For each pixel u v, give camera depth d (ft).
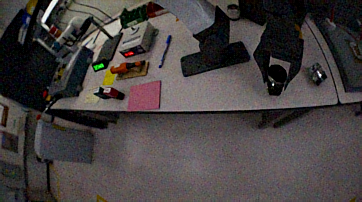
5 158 3.002
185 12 0.681
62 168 6.251
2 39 0.937
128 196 3.983
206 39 0.805
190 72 1.210
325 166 1.765
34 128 6.752
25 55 1.969
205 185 3.284
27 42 1.680
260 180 2.725
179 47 1.415
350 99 0.438
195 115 4.155
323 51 0.714
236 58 1.077
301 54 0.502
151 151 4.298
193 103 1.135
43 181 6.198
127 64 1.411
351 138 1.299
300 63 0.478
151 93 1.318
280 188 2.350
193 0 0.613
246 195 2.716
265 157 2.908
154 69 1.441
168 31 1.590
